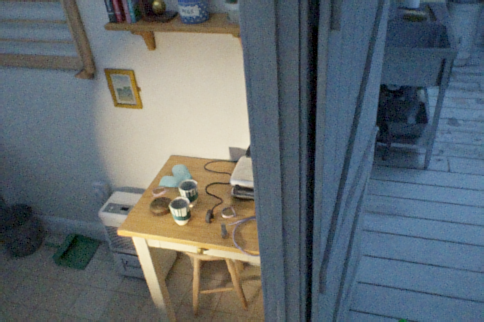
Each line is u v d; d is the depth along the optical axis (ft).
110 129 7.345
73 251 9.024
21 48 6.802
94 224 9.033
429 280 7.880
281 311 4.393
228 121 6.619
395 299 7.607
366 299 7.645
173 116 6.834
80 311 7.828
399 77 9.409
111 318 7.668
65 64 6.684
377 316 7.360
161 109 6.812
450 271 8.010
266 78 2.870
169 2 5.718
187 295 7.958
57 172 8.375
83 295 8.110
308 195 3.606
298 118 3.032
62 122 7.537
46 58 6.709
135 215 6.146
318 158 3.182
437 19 10.193
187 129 6.918
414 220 9.117
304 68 2.819
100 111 7.162
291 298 4.281
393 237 8.772
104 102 7.025
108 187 8.239
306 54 2.761
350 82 3.573
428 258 8.285
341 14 2.569
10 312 7.909
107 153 7.710
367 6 3.634
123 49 6.333
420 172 10.384
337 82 3.104
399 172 10.435
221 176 6.744
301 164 3.290
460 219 9.055
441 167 10.487
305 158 3.249
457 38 14.942
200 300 7.851
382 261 8.300
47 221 9.355
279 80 2.894
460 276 7.907
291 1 2.566
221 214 6.048
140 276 8.266
